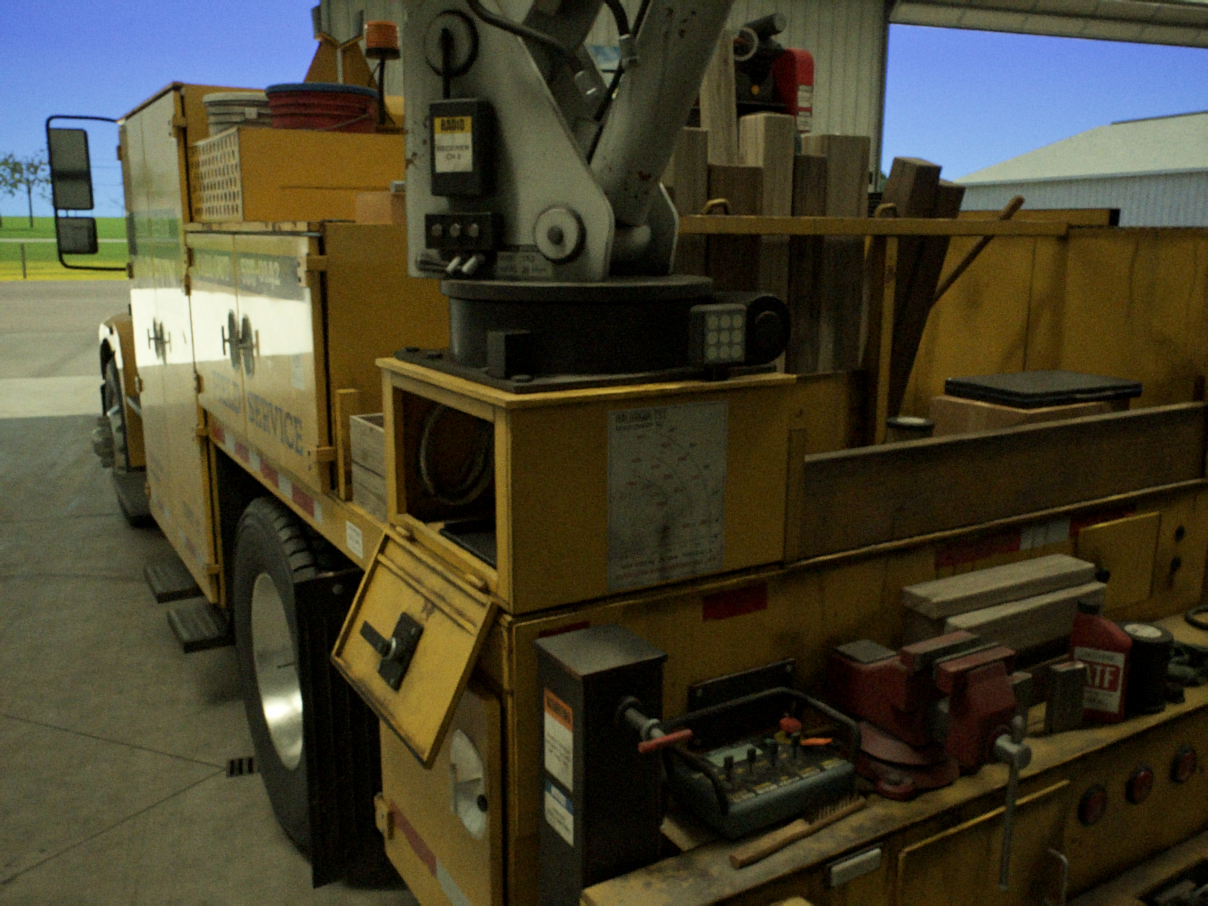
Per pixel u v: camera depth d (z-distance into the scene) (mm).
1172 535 2465
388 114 4895
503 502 1549
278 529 2894
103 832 3211
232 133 2793
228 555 3625
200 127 3339
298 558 2805
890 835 1613
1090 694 1971
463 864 1756
